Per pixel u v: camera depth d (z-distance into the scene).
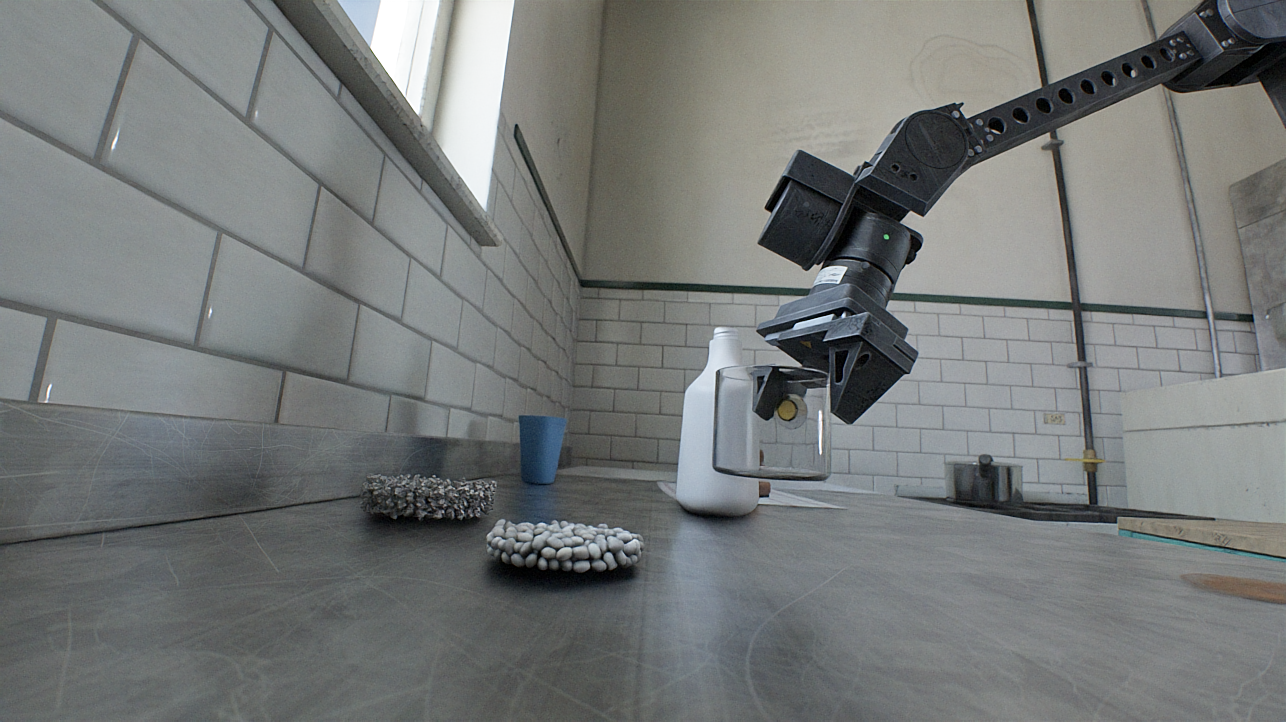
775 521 0.447
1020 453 1.468
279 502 0.334
